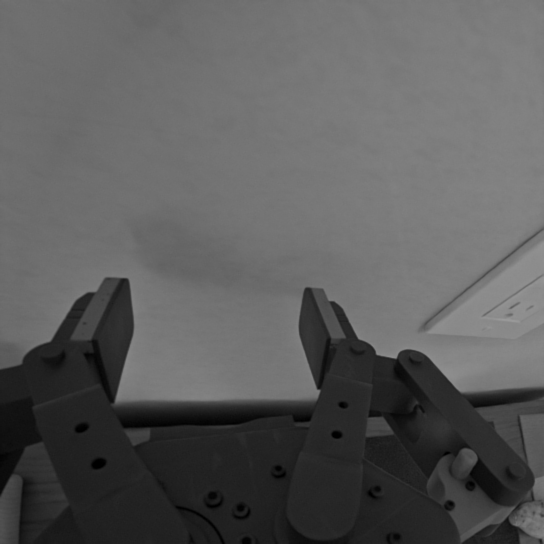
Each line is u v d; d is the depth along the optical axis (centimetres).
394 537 5.4
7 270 6.3
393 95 6.6
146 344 13.6
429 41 5.6
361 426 6.8
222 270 10.7
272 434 6.2
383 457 32.9
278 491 5.2
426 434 9.6
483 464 8.1
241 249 10.0
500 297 17.6
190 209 7.7
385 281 14.7
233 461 5.2
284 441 6.2
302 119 6.5
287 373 23.1
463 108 7.4
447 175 9.6
